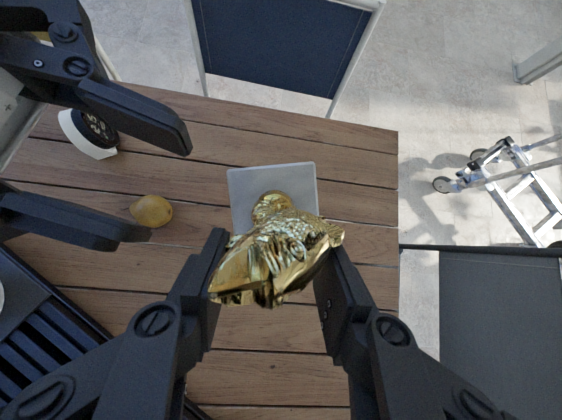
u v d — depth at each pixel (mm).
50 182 432
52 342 354
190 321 62
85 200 435
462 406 51
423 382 50
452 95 1585
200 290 63
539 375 459
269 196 177
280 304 55
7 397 339
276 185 189
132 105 89
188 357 62
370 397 65
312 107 1404
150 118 90
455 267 653
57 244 415
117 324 405
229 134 503
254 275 61
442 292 674
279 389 423
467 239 1389
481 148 1414
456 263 652
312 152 524
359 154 541
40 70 84
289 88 731
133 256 429
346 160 533
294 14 536
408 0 1695
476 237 1400
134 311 413
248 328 435
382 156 549
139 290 421
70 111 385
